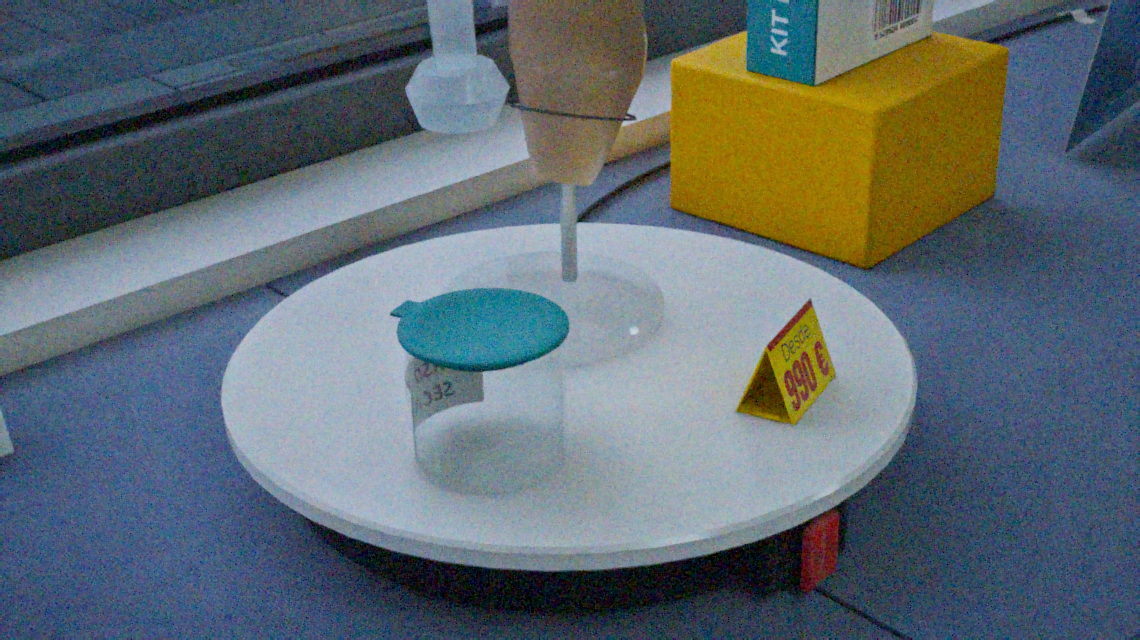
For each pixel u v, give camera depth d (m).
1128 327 0.925
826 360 0.766
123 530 0.767
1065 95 1.268
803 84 0.994
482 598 0.697
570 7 0.758
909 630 0.688
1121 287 0.970
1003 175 1.127
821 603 0.706
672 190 1.079
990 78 1.042
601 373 0.778
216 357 0.917
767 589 0.699
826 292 0.849
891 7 1.028
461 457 0.708
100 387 0.889
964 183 1.056
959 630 0.687
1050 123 1.214
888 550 0.739
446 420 0.735
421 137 1.159
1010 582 0.716
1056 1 1.488
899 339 0.802
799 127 0.993
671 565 0.692
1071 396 0.858
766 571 0.695
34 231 0.995
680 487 0.689
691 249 0.900
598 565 0.654
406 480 0.698
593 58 0.769
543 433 0.730
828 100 0.973
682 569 0.695
